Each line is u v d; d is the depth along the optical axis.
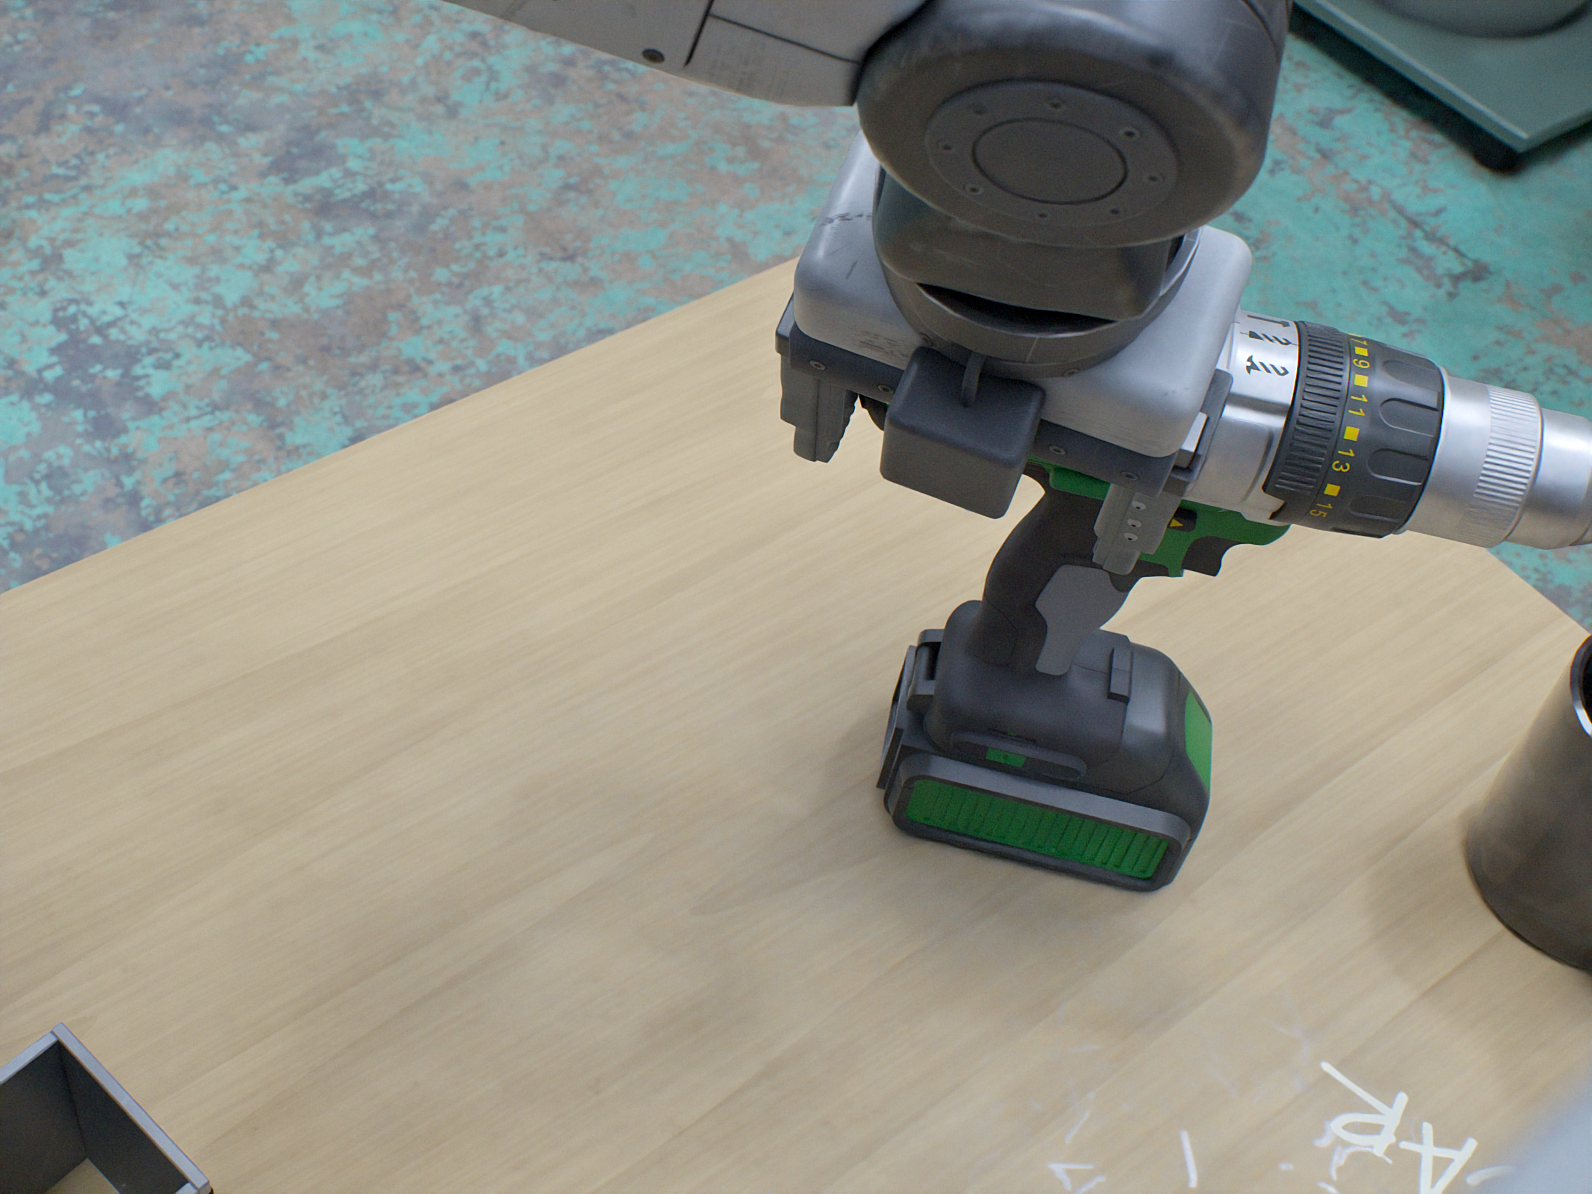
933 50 0.340
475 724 0.729
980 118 0.349
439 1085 0.634
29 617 0.749
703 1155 0.624
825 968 0.670
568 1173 0.617
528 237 2.296
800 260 0.470
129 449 2.034
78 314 2.163
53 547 1.941
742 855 0.698
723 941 0.675
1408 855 0.716
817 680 0.752
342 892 0.679
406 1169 0.615
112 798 0.698
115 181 2.317
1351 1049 0.662
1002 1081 0.647
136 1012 0.644
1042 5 0.328
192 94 2.437
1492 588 0.805
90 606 0.755
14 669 0.733
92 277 2.204
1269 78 0.342
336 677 0.739
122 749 0.712
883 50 0.349
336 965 0.660
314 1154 0.616
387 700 0.734
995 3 0.331
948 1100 0.641
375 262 2.250
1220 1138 0.638
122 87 2.437
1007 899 0.693
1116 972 0.676
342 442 2.060
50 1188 0.604
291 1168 0.613
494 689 0.740
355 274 2.235
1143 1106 0.644
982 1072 0.648
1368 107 2.571
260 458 2.037
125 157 2.348
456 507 0.800
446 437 0.826
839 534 0.803
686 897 0.686
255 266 2.233
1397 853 0.716
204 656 0.742
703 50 0.367
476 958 0.665
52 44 2.487
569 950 0.669
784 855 0.699
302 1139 0.619
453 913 0.676
